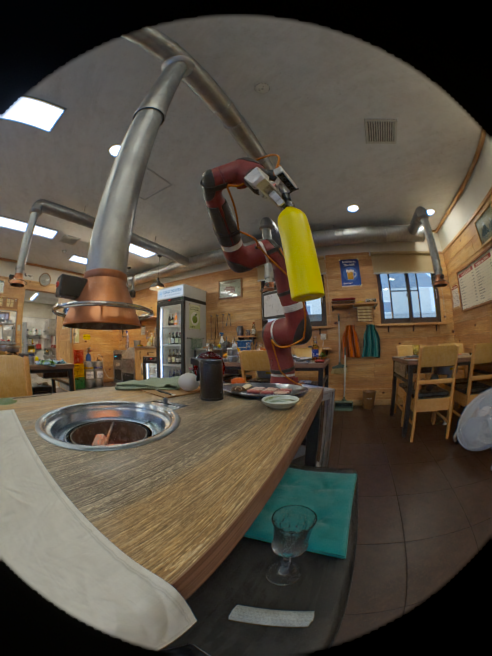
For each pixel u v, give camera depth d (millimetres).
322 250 3154
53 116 594
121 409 544
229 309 3866
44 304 6599
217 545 127
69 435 367
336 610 123
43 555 55
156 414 523
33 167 1025
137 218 2553
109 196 384
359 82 566
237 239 814
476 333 1548
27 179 1130
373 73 422
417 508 639
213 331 4001
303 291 457
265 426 418
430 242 1647
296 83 735
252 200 2356
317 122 1094
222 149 1503
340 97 775
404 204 1912
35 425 288
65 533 92
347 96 744
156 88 402
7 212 1422
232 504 181
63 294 326
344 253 2995
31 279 3156
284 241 486
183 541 124
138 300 5017
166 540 122
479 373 1451
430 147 884
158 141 1308
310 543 305
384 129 939
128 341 4848
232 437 366
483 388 1133
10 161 751
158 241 3337
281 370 1165
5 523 58
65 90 411
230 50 471
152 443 323
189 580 90
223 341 3813
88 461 228
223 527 145
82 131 920
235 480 228
